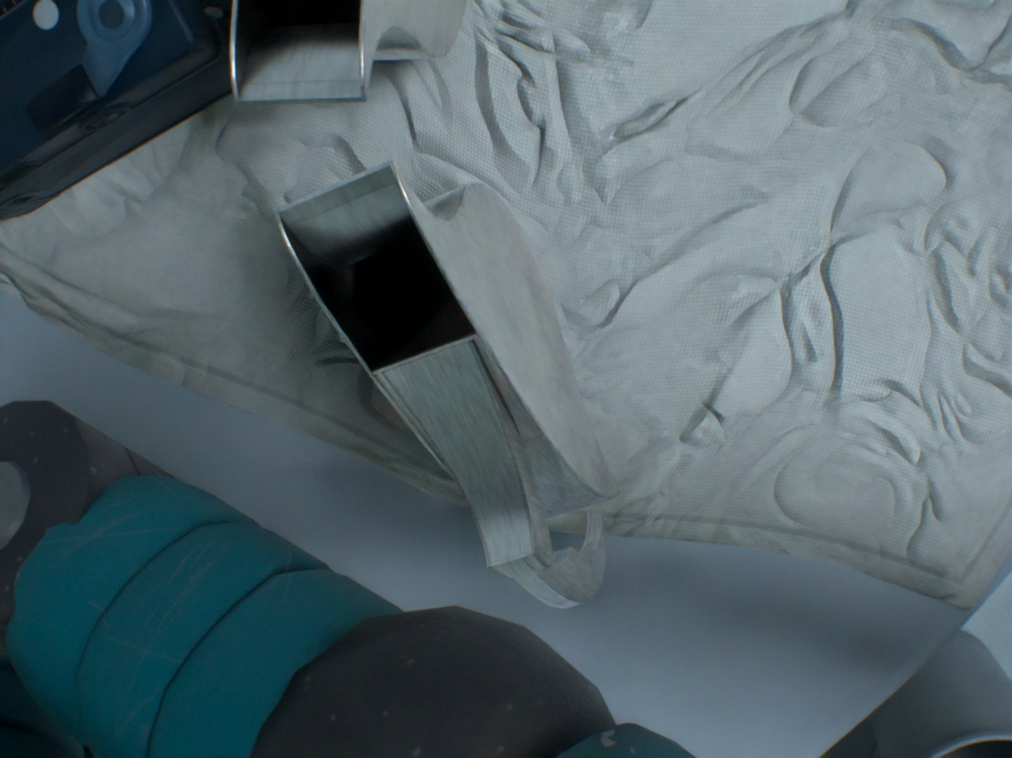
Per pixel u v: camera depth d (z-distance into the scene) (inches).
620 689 12.79
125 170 11.74
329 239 7.35
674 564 12.17
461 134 11.04
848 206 10.63
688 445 11.65
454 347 7.70
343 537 12.76
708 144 10.67
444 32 9.22
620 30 10.47
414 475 12.30
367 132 11.19
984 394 10.96
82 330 12.44
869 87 10.25
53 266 12.24
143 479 2.45
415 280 9.78
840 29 10.13
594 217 11.08
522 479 8.25
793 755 12.70
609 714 2.07
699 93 10.53
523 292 9.73
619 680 12.76
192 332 12.20
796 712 12.51
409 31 7.92
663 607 12.36
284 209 7.10
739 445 11.56
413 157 11.19
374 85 11.03
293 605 2.08
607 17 10.45
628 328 11.38
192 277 11.99
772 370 11.26
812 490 11.58
